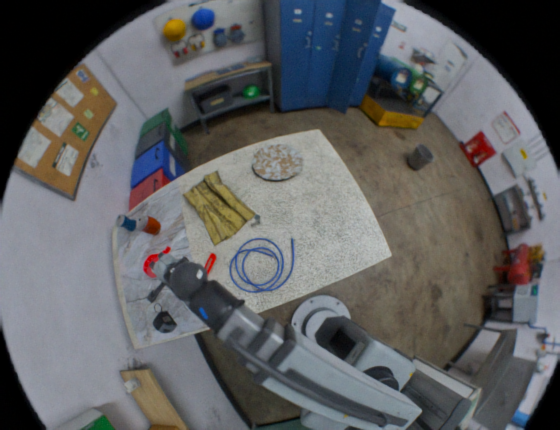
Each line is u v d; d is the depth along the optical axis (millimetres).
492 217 1395
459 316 1241
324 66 823
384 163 1423
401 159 1438
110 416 194
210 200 596
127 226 534
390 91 1299
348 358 415
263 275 566
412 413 193
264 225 584
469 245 1331
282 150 613
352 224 584
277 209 590
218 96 1034
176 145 1101
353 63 675
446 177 1435
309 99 1307
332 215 587
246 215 578
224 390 1130
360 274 1303
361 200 594
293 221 585
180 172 1122
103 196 540
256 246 576
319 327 1125
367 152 1436
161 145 804
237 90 1207
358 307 1276
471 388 410
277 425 1063
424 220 1356
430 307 1264
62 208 236
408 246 1327
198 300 234
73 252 321
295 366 212
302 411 388
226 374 1218
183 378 790
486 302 1242
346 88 1037
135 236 585
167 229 585
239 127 1478
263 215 588
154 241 581
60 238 239
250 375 1219
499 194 1078
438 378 742
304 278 565
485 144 917
